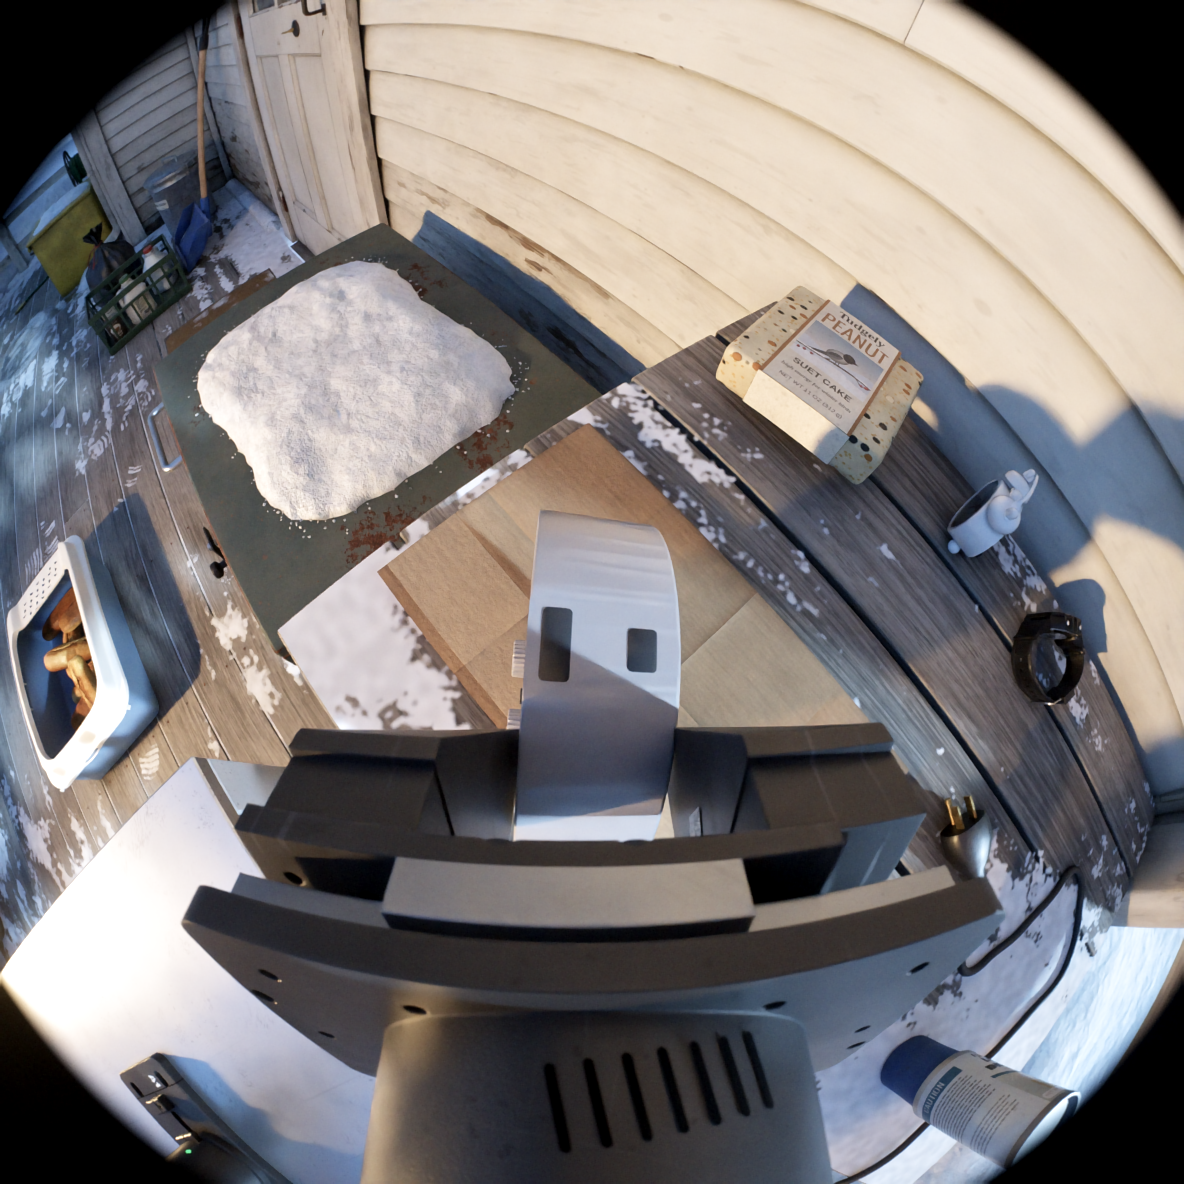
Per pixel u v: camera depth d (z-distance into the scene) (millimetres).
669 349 579
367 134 629
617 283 551
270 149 1032
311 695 992
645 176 404
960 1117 117
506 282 735
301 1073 174
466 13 312
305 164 934
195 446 512
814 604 301
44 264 1116
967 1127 107
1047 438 274
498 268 707
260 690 980
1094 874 251
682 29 232
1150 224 99
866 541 319
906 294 303
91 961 165
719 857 55
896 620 303
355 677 263
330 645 267
